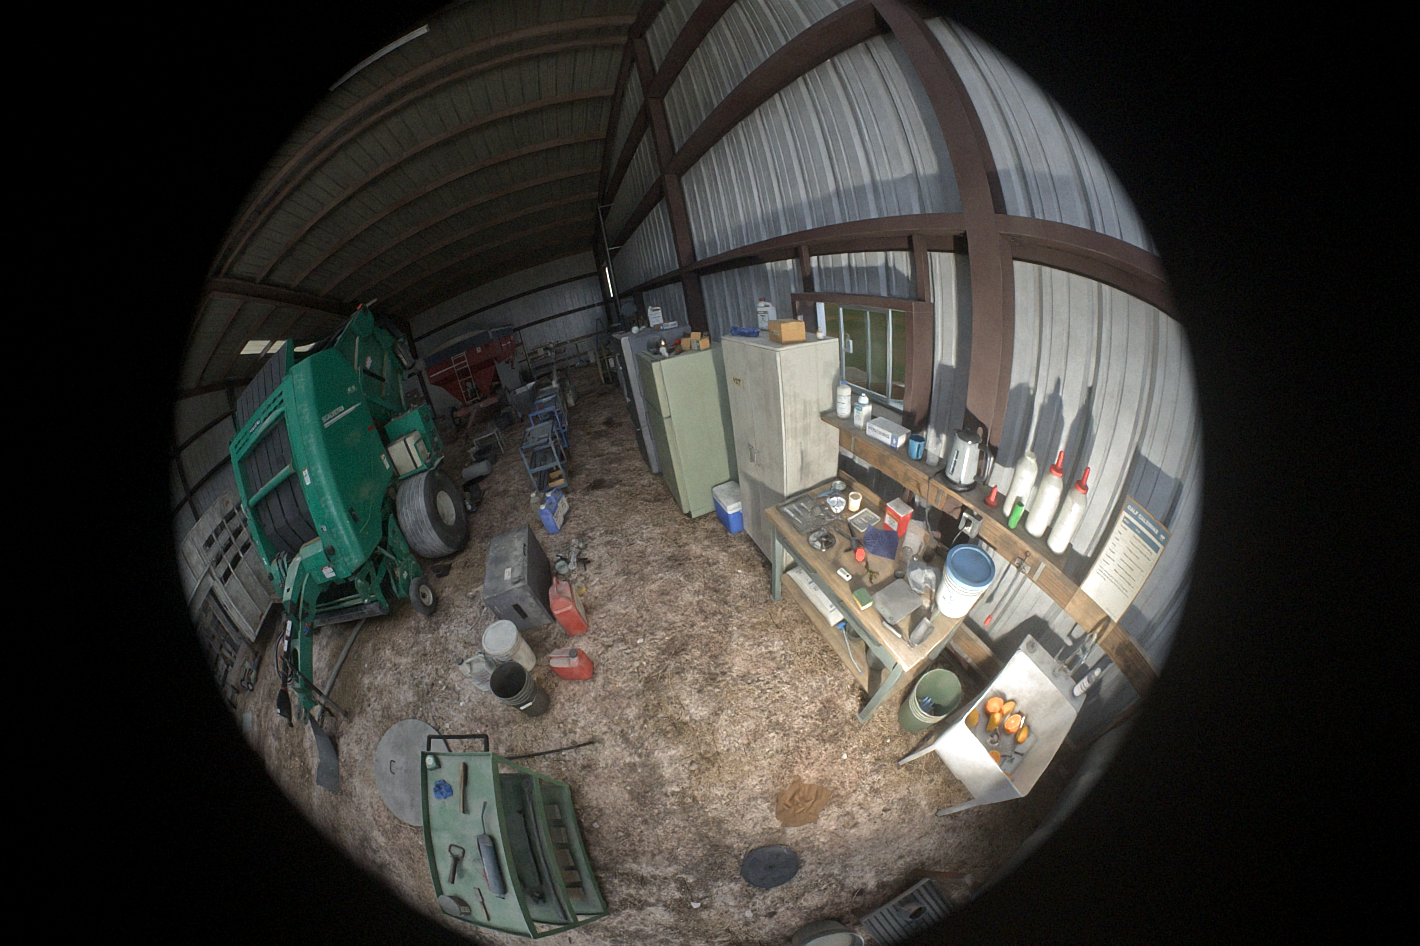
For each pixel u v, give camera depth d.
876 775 1.049
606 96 3.184
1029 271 0.617
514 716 1.712
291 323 3.852
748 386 2.111
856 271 1.603
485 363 8.503
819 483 2.158
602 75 2.658
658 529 3.419
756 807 1.088
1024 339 0.780
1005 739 0.582
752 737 1.502
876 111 0.764
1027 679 0.656
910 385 1.365
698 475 3.252
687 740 1.550
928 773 0.905
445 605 2.730
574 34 1.391
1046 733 0.406
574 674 1.961
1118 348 0.312
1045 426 0.791
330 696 1.338
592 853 0.848
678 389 2.824
